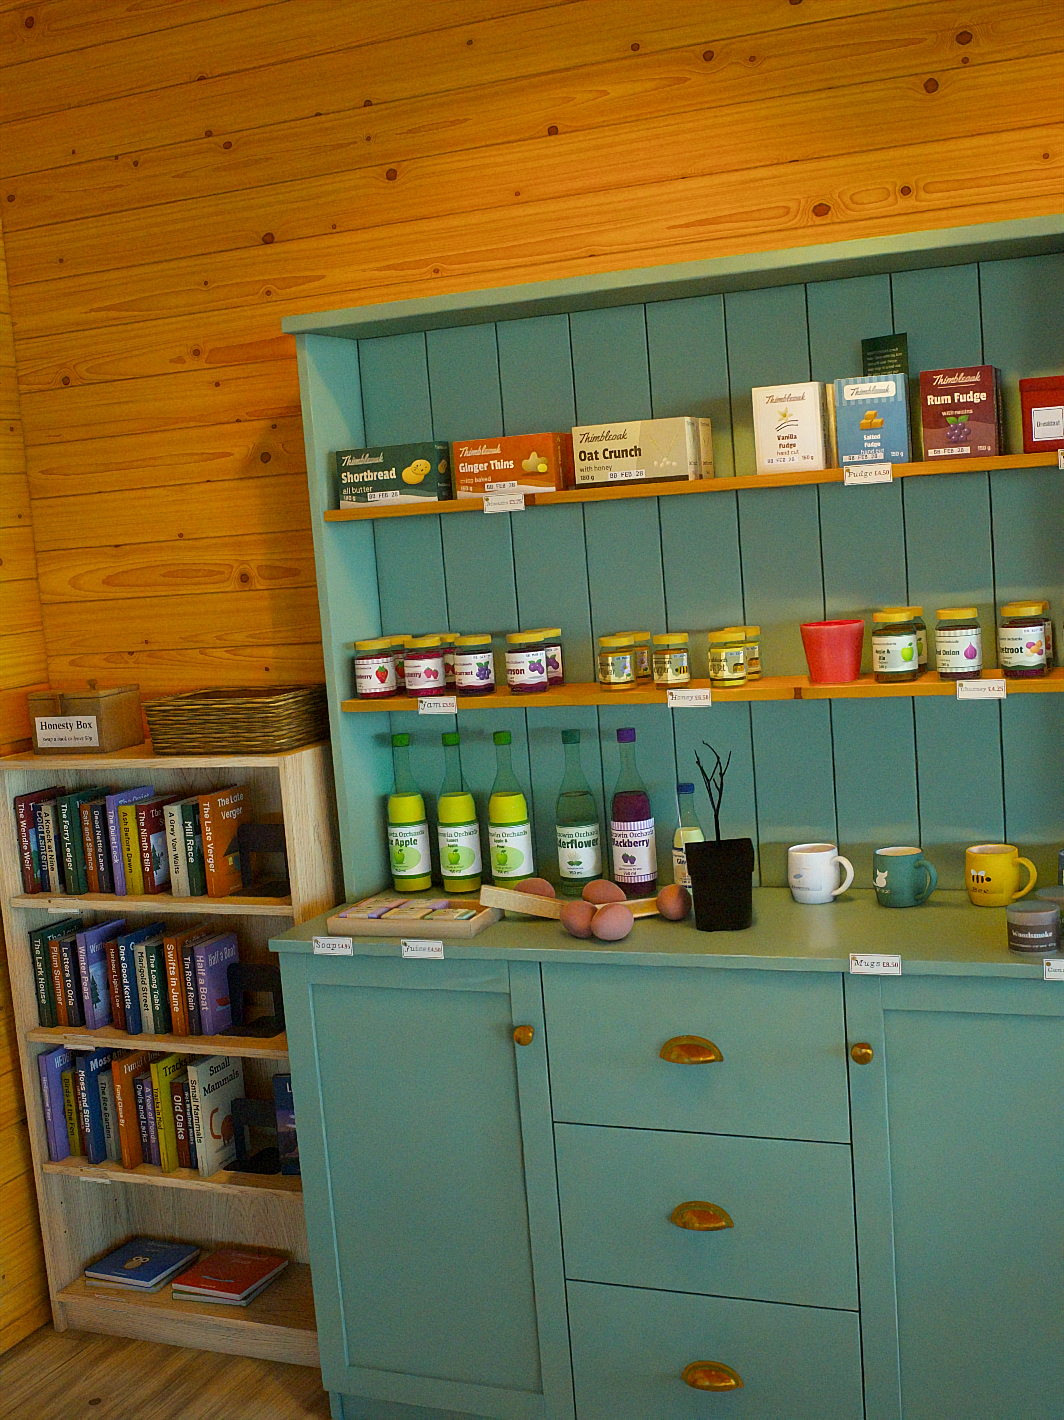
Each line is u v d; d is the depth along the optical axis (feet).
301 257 10.577
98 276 11.187
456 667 9.874
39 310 11.410
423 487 9.778
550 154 9.848
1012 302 8.904
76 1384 10.650
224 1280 11.135
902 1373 8.499
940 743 9.380
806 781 9.711
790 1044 8.464
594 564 10.034
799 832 9.769
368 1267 9.684
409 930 9.350
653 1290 8.958
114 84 10.937
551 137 9.831
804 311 9.342
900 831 9.537
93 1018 11.099
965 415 8.557
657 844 10.124
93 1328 11.356
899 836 9.543
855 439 8.786
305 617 10.924
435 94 10.076
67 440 11.465
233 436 10.948
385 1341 9.711
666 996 8.692
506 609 10.297
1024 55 8.759
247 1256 11.489
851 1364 8.572
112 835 10.823
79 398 11.379
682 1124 8.756
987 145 8.896
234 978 10.904
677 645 9.902
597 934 8.863
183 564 11.234
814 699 9.626
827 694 8.995
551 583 10.158
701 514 9.735
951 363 9.072
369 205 10.345
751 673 9.482
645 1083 8.806
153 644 11.417
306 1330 10.573
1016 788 9.250
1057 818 9.186
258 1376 10.603
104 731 10.857
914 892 9.127
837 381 8.776
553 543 10.117
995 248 8.467
